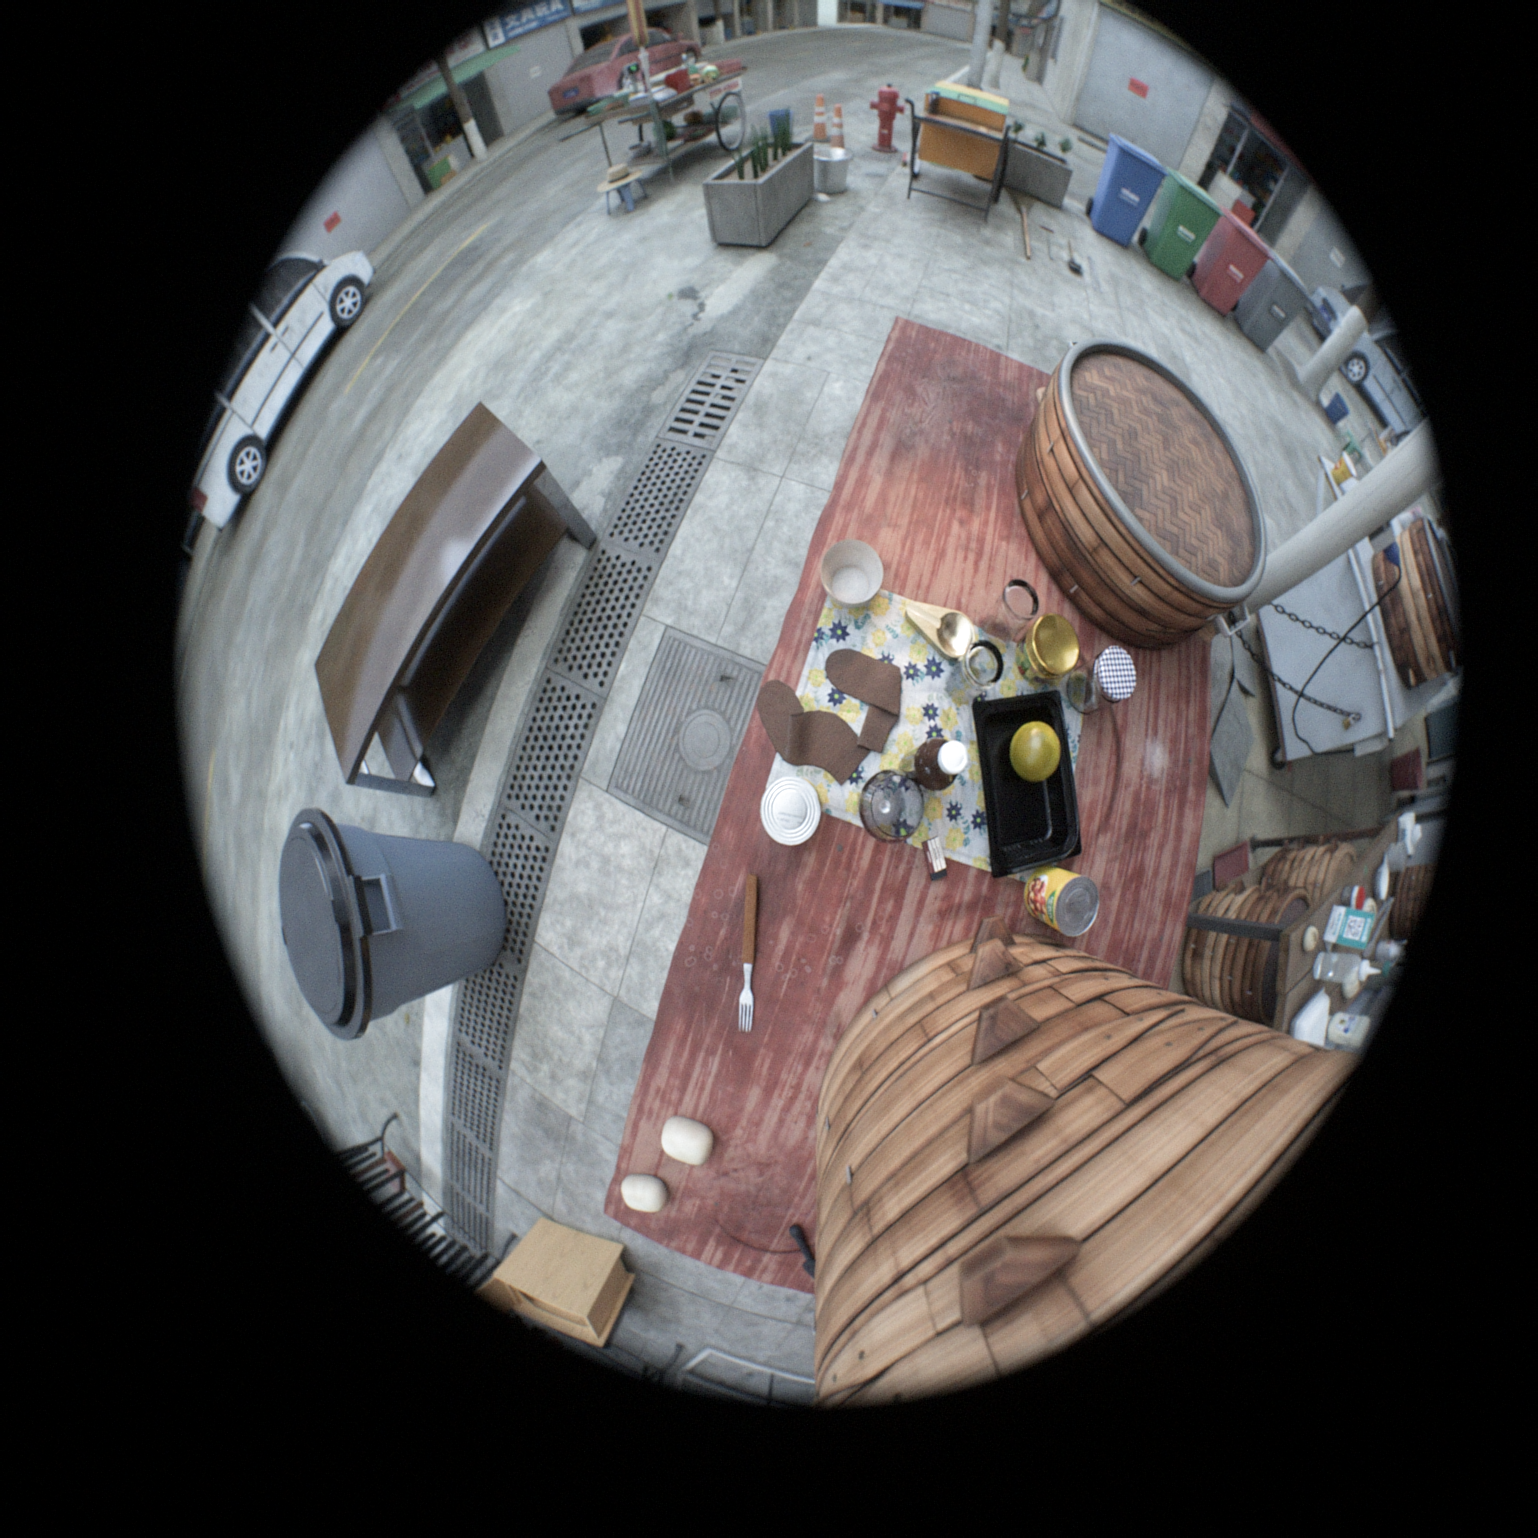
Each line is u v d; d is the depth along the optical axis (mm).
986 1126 187
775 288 1952
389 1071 862
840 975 551
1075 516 590
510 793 1297
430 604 982
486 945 1023
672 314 1910
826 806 616
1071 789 575
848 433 1648
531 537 1352
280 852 1078
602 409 1722
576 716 1347
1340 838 692
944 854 595
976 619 694
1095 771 624
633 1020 1082
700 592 1463
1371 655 662
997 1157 170
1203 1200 57
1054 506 632
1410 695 545
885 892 584
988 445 796
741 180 1702
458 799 1254
